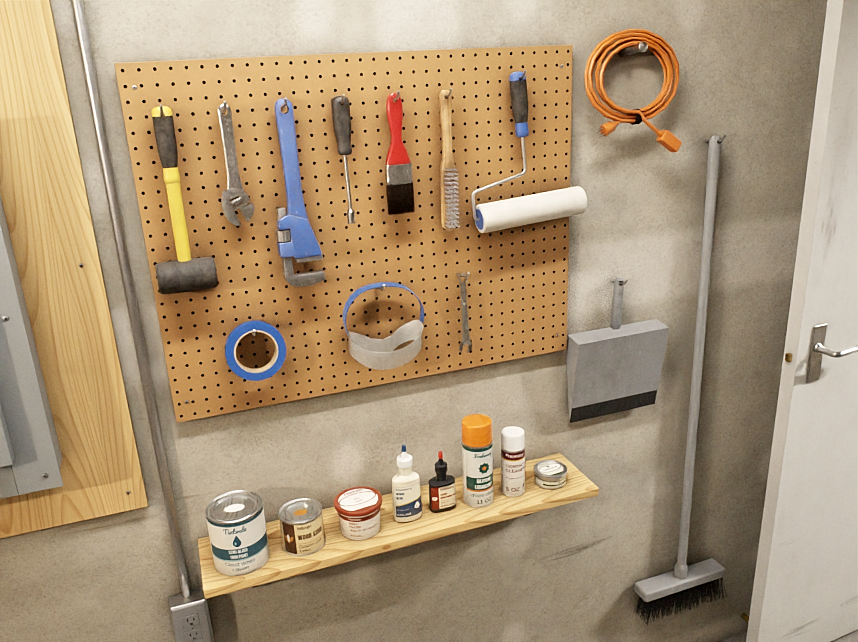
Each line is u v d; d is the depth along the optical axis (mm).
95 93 1199
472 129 1446
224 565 1403
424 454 1661
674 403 1882
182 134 1264
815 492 1959
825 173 1629
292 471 1557
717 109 1660
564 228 1587
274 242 1376
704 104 1643
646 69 1566
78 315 1297
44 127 1192
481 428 1528
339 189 1389
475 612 1859
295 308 1429
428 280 1511
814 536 2017
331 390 1509
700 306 1768
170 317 1350
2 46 1138
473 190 1486
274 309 1415
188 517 1505
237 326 1382
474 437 1534
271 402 1471
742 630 2270
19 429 1228
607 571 1981
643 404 1808
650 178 1652
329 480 1595
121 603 1510
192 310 1361
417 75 1376
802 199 1828
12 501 1353
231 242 1349
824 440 1908
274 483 1551
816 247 1687
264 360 1439
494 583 1852
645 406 1851
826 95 1580
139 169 1257
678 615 2140
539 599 1923
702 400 1914
